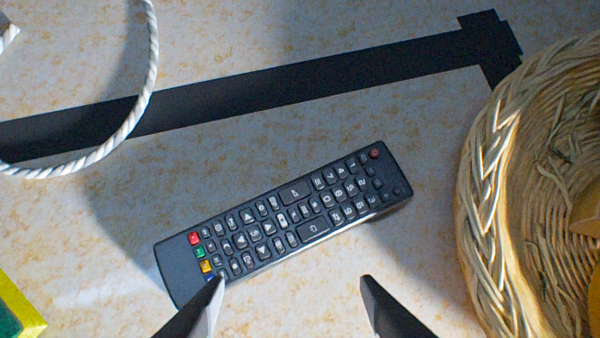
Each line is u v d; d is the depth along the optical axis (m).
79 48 0.326
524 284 0.256
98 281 0.271
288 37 0.335
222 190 0.293
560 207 0.292
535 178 0.298
